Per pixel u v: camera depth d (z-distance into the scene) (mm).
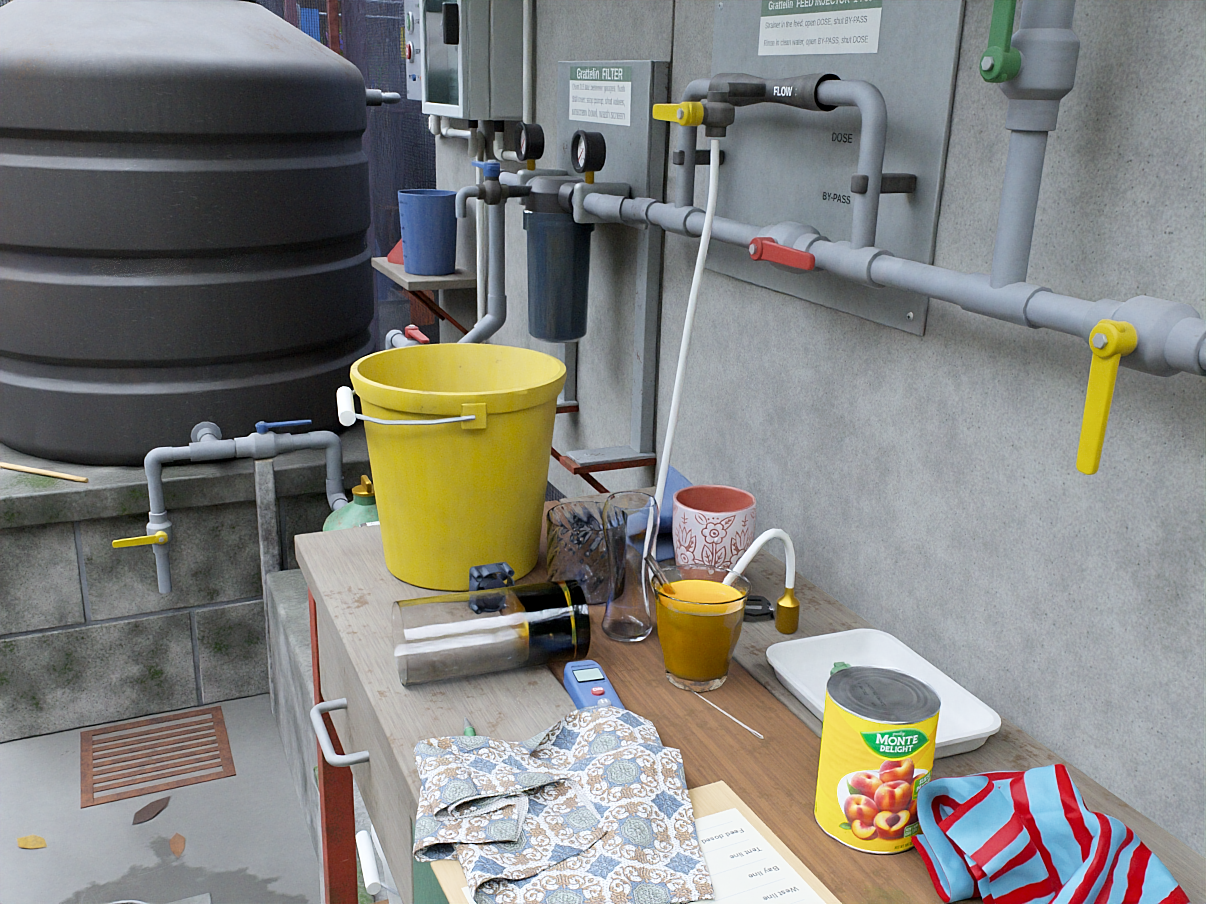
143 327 2250
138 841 2067
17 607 2284
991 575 942
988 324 915
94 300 2225
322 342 2481
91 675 2385
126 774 2256
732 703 946
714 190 1080
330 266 2468
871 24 1001
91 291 2220
